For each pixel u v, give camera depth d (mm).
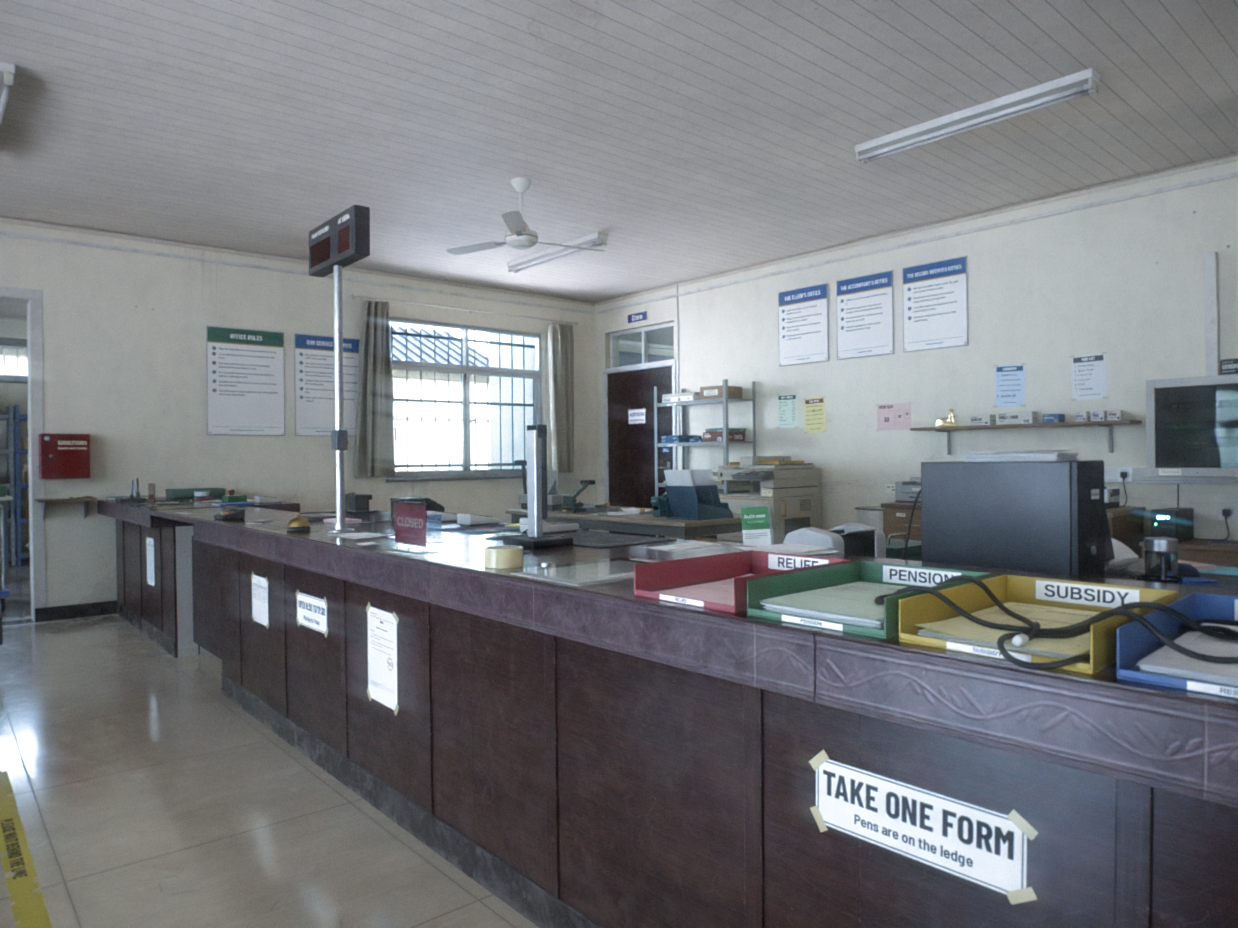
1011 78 3722
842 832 1295
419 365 7745
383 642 2551
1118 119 4176
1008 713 979
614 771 1717
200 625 4565
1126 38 3346
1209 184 4754
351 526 3229
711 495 4732
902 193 5387
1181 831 940
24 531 9352
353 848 2329
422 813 2360
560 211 5724
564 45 3407
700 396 7391
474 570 1915
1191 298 4837
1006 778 1098
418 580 2119
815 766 1333
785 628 1235
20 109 3885
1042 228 5489
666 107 4032
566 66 3593
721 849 1491
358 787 2701
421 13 3138
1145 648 976
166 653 4746
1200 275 4799
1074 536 1755
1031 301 5553
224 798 2679
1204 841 923
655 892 1626
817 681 1189
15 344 9392
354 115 4068
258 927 1924
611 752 1724
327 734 2914
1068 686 926
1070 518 1763
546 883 1908
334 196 5318
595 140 4445
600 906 1758
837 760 1302
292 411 6901
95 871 2184
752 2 3090
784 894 1383
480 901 2043
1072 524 1758
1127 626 929
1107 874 1001
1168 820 951
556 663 1867
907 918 1209
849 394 6653
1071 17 3187
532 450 2423
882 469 6434
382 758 2571
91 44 3298
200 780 2832
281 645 3268
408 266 7283
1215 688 841
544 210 5696
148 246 6177
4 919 1940
